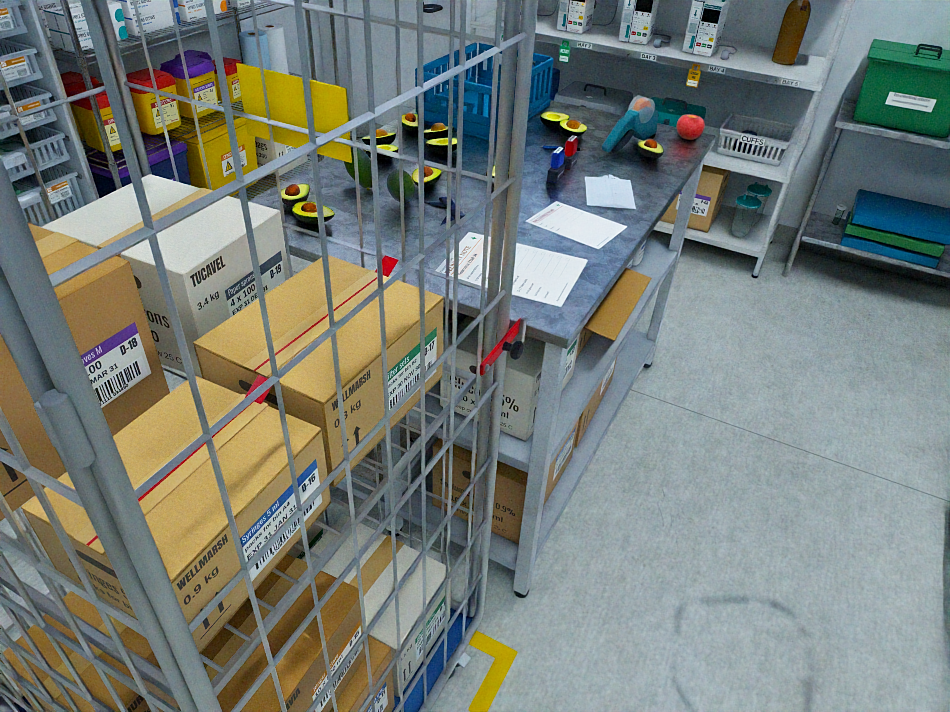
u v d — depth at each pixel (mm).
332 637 1216
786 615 2008
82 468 473
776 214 3213
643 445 2511
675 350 2951
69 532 779
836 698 1826
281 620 1228
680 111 3317
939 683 1870
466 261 1605
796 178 3507
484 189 1900
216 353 1001
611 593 2039
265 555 896
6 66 2360
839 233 3342
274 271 1271
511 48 904
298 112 1153
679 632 1953
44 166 2815
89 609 1456
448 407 1186
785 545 2197
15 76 2396
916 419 2679
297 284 1145
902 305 3293
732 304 3240
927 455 2531
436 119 2214
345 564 1612
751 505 2317
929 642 1961
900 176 3287
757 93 3379
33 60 2499
